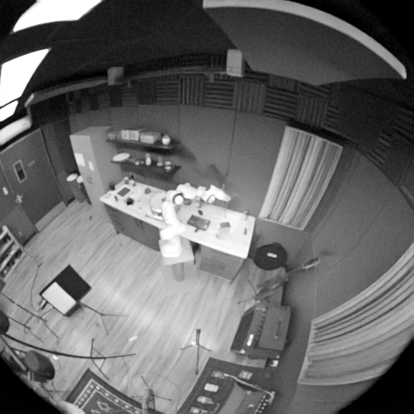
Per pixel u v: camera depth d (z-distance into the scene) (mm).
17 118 1303
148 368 1079
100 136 1900
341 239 1056
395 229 407
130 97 1682
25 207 1991
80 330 1253
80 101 1995
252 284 2133
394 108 344
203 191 1686
